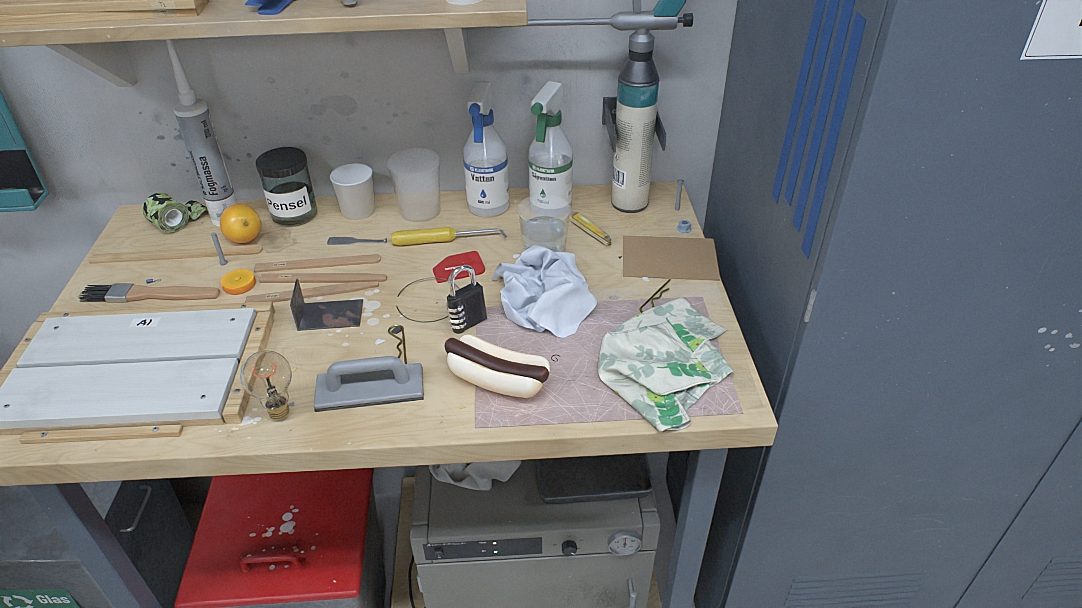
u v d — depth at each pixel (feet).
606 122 4.212
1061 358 3.449
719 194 4.424
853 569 4.545
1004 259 3.045
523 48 4.025
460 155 4.411
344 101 4.154
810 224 3.101
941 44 2.442
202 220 4.327
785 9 3.258
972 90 2.554
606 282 3.844
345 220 4.307
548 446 3.100
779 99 3.386
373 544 5.081
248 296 3.760
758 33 3.616
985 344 3.357
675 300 3.653
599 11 3.923
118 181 4.380
